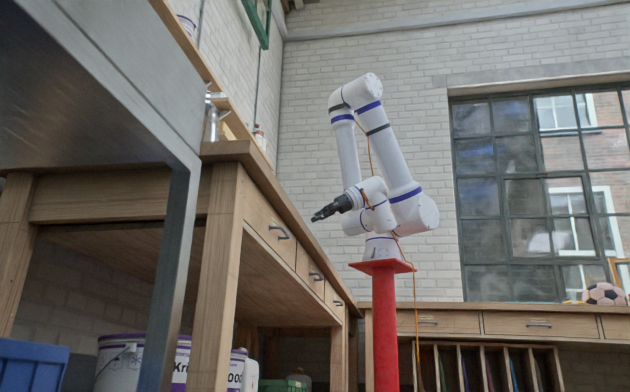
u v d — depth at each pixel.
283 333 3.729
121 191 1.393
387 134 2.348
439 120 4.269
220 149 1.319
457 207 4.133
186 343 1.445
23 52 0.753
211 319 1.202
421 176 4.119
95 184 1.414
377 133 2.344
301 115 4.516
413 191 2.343
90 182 1.419
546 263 3.874
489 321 3.095
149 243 1.521
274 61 4.478
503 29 4.482
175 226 0.968
